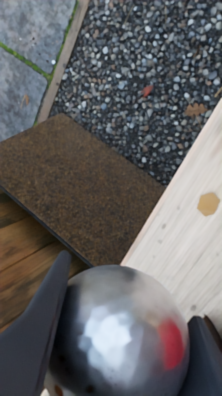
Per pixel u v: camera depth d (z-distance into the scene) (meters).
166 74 1.065
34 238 1.196
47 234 1.238
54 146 1.149
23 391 0.059
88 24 1.154
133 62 1.109
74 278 0.102
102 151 1.188
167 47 1.042
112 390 0.082
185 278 0.200
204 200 0.183
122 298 0.090
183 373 0.092
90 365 0.083
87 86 1.210
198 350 0.103
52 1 1.190
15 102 1.381
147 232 0.205
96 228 0.970
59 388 0.087
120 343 0.084
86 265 1.205
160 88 1.084
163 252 0.203
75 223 0.965
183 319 0.098
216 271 0.190
